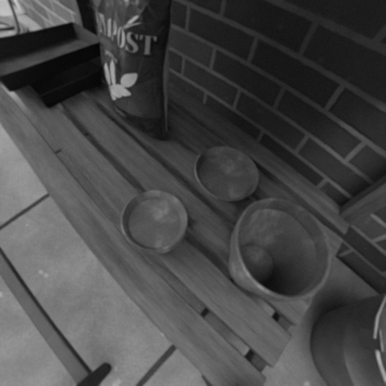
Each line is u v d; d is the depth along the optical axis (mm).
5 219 604
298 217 363
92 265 578
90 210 452
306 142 540
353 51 355
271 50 458
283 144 597
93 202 462
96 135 561
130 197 481
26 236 589
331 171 534
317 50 394
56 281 541
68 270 561
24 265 547
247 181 537
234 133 629
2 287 512
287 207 361
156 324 359
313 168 570
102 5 367
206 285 405
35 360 447
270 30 431
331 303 600
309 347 532
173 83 760
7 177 677
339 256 680
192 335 356
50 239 596
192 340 352
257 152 601
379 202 428
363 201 455
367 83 368
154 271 407
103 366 424
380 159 427
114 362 467
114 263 403
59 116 583
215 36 531
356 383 367
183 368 478
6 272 419
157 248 398
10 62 609
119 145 552
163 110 509
